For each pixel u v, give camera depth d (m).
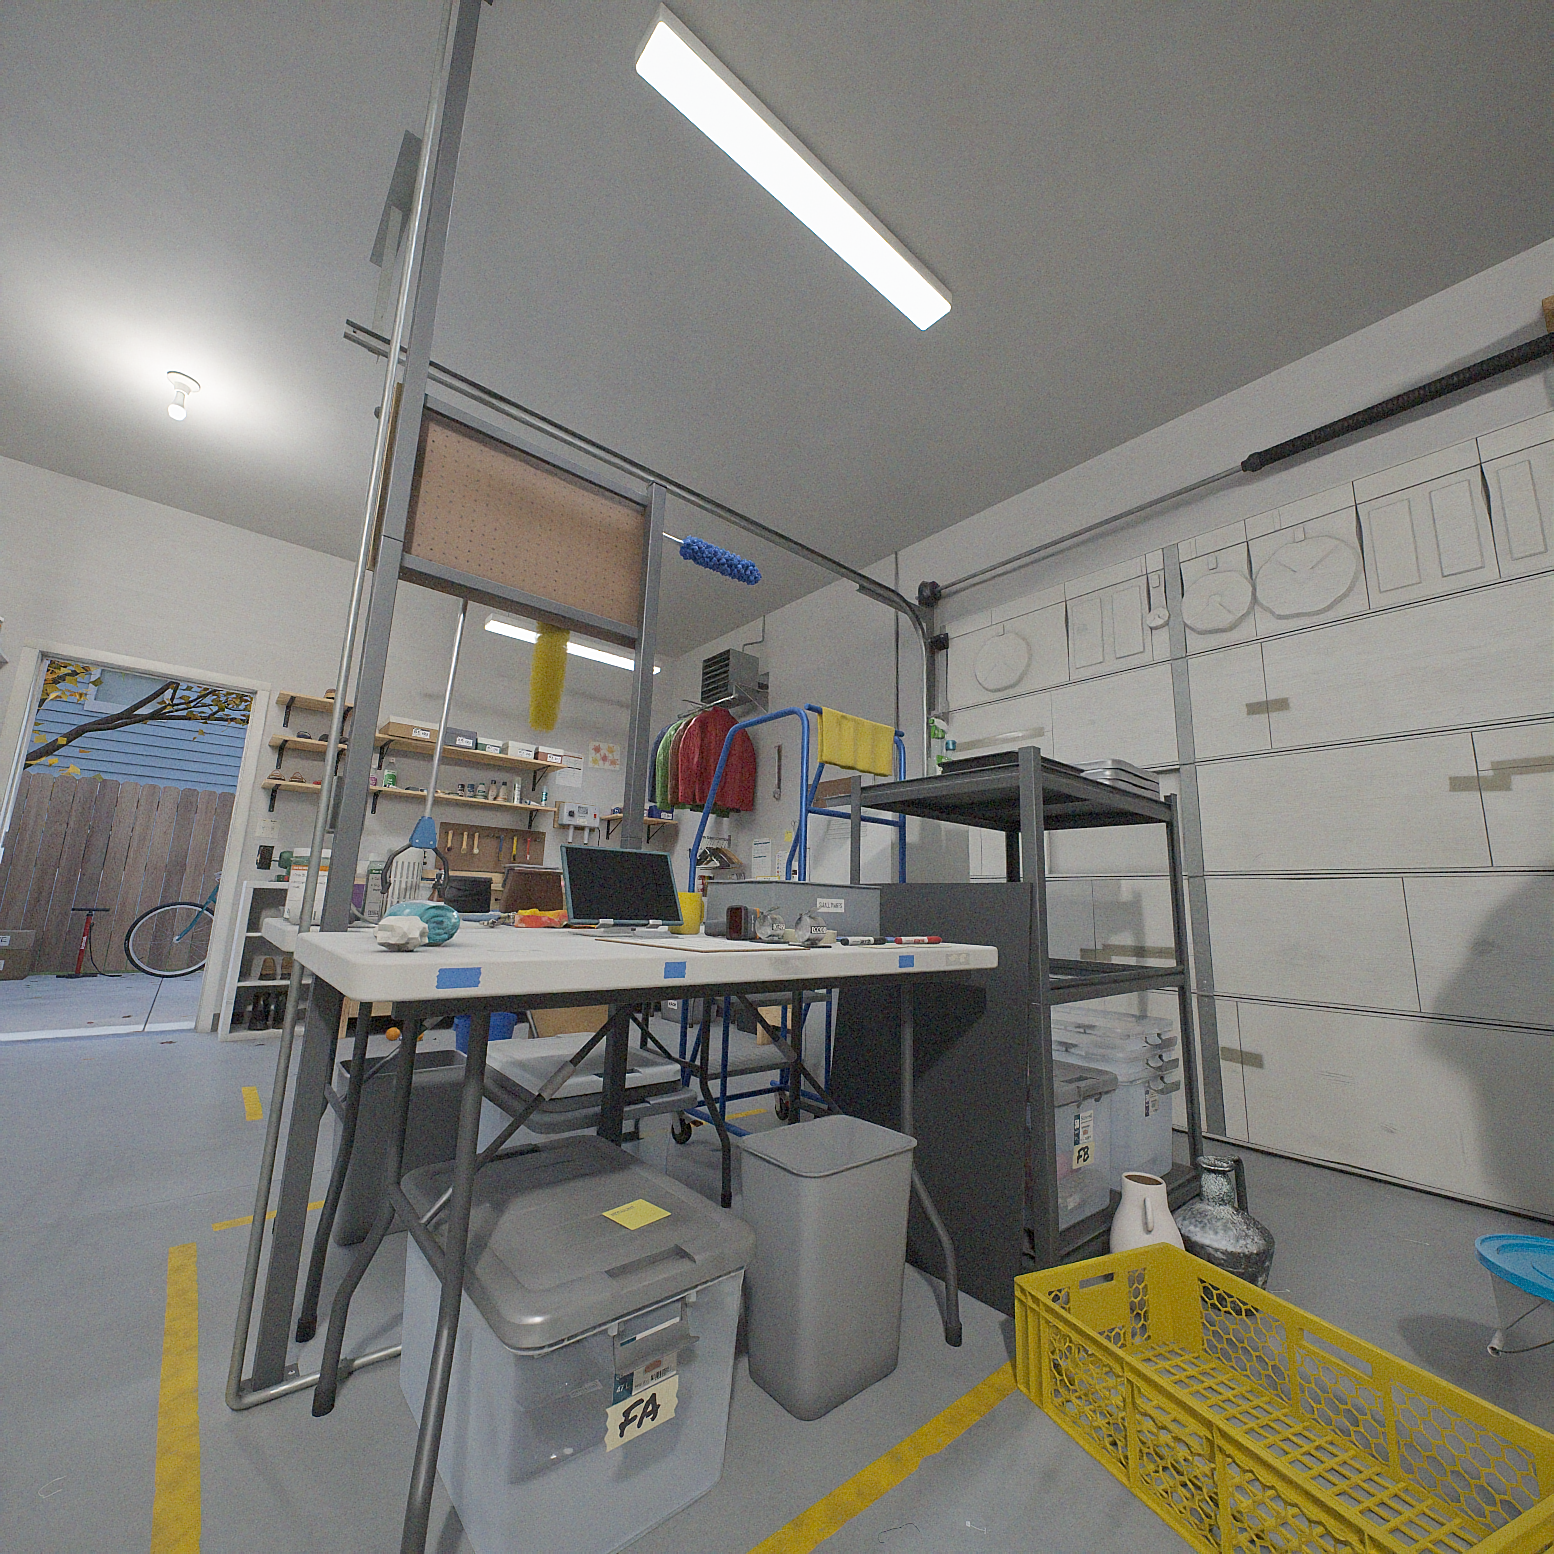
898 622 4.190
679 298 2.542
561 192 2.175
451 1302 0.822
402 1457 0.988
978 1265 1.455
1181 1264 1.321
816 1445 1.035
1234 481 2.842
